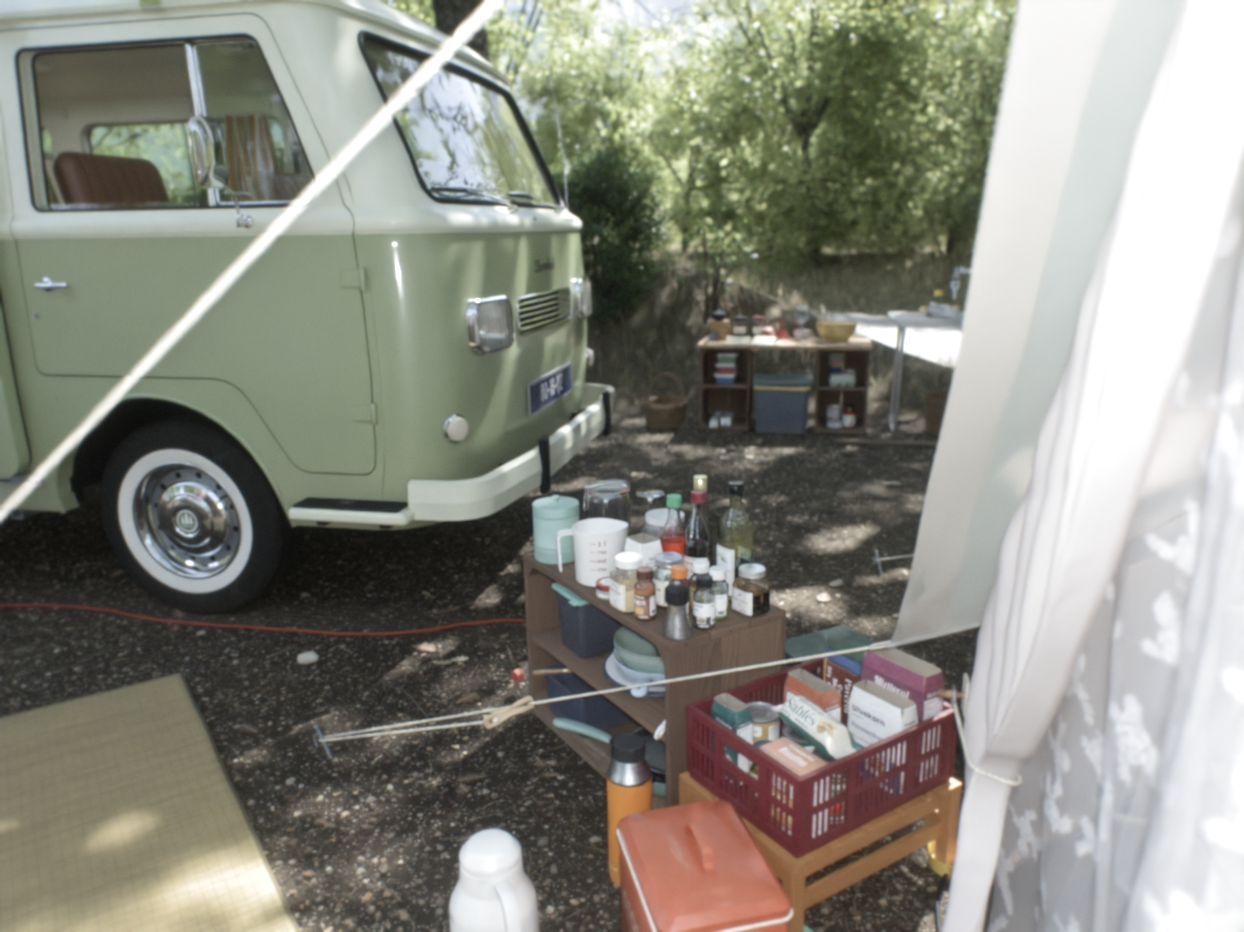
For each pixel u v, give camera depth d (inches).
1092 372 30.79
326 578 129.85
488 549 140.73
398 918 65.50
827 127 533.33
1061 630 37.10
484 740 87.64
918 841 67.33
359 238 97.24
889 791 64.12
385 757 85.41
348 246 97.69
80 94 165.16
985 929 63.05
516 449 122.46
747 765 67.19
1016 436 42.21
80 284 105.65
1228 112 23.71
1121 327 27.96
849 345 208.61
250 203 100.32
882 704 65.46
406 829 75.10
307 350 101.51
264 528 112.10
